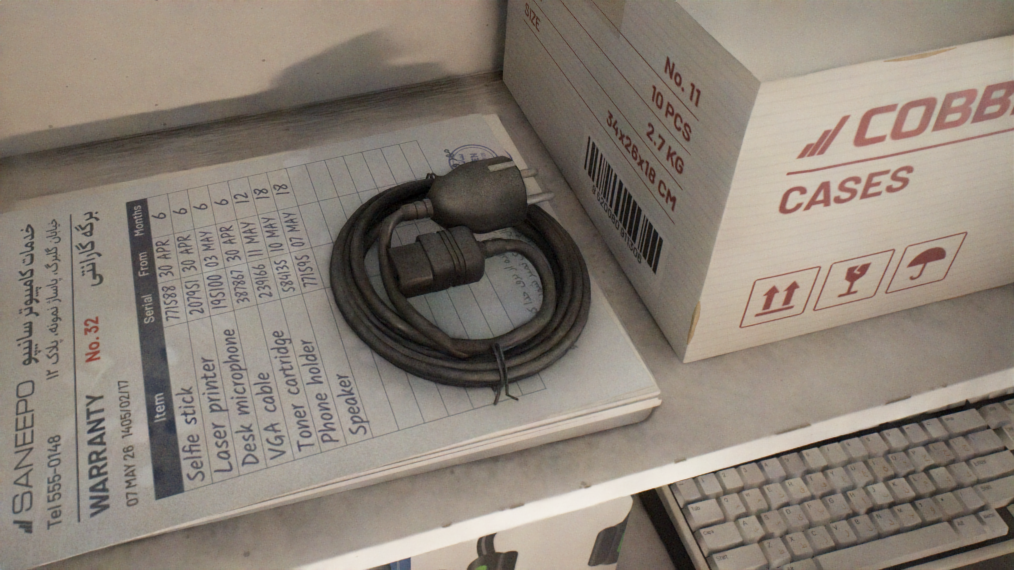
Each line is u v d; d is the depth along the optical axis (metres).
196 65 0.612
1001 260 0.478
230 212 0.513
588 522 0.662
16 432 0.403
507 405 0.407
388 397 0.412
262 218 0.508
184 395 0.416
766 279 0.435
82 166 0.602
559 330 0.422
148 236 0.499
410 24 0.639
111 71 0.598
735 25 0.394
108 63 0.595
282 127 0.629
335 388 0.416
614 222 0.513
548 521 0.646
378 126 0.627
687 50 0.408
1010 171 0.434
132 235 0.500
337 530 0.398
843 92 0.375
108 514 0.371
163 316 0.454
